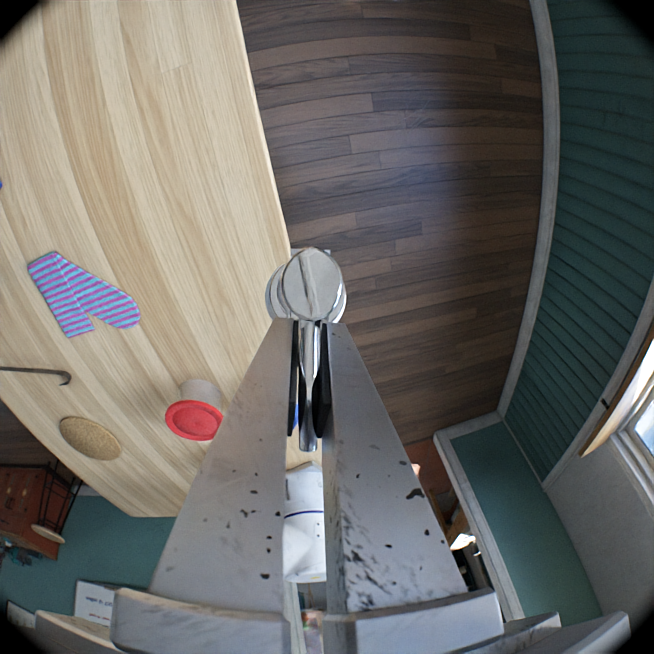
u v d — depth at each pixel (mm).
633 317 937
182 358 563
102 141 325
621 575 830
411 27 855
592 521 1205
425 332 1768
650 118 534
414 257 1482
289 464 821
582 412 1356
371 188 1260
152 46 264
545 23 737
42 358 504
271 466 59
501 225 1438
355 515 53
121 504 896
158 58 278
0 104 219
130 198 384
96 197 369
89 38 223
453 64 959
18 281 402
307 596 3417
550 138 1129
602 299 1119
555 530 1494
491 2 754
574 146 1002
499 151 1207
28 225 356
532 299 1700
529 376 1877
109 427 648
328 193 1249
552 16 673
